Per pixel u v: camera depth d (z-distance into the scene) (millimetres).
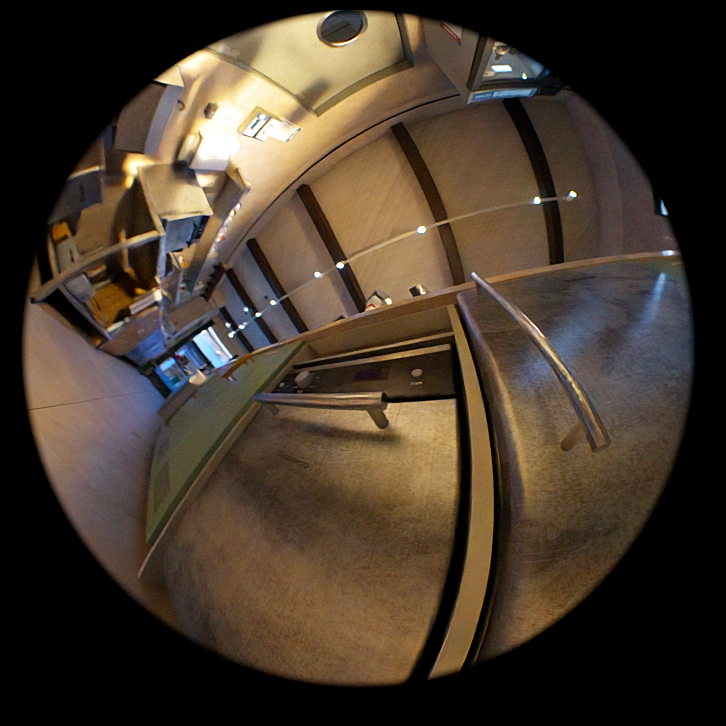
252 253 2743
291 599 53
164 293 1105
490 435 151
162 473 244
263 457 239
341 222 2163
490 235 1602
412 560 73
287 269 2944
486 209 1318
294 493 166
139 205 368
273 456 234
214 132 391
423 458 150
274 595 55
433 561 66
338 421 249
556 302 155
